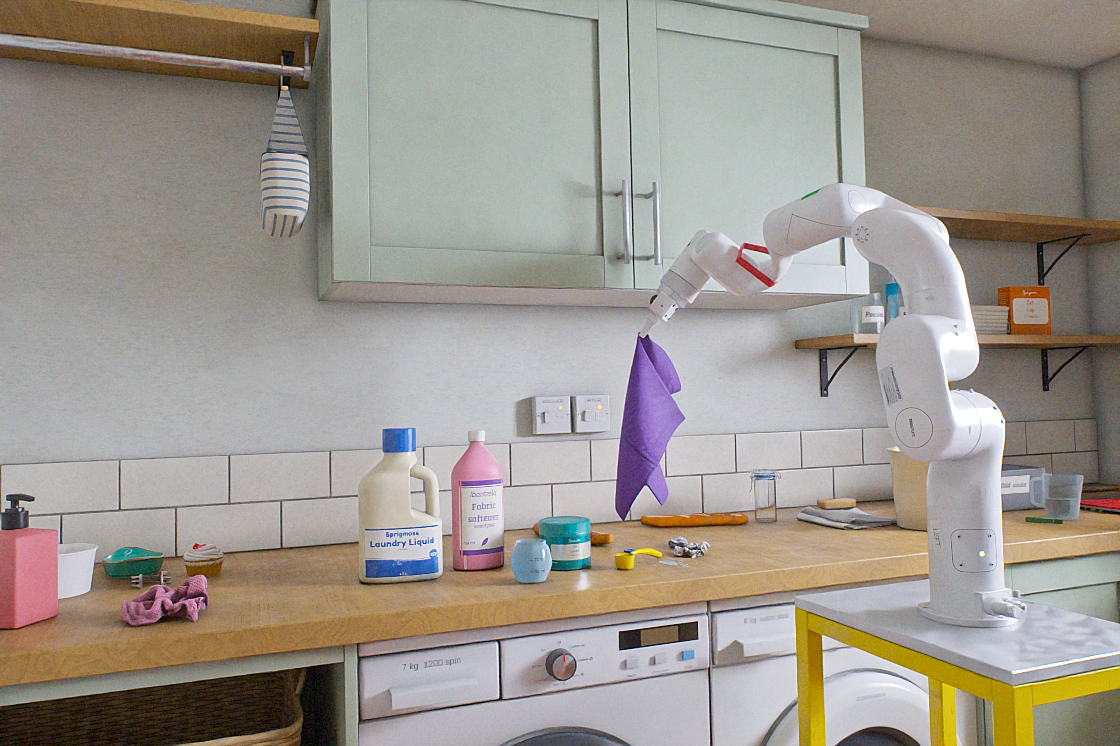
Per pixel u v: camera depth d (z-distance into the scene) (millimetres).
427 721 1271
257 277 1750
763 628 1478
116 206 1663
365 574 1391
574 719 1354
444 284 1586
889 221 1200
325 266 1625
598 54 1709
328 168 1553
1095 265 2588
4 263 1592
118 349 1654
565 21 1691
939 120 2423
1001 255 2486
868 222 1223
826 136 1907
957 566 1135
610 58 1714
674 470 2065
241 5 1761
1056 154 2583
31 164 1614
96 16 1439
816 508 2165
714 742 1442
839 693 1490
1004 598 1123
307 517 1757
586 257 1678
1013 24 2279
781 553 1578
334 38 1520
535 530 1846
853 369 2279
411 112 1573
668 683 1415
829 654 1532
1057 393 2543
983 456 1145
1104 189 2559
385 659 1247
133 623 1158
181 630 1134
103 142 1659
